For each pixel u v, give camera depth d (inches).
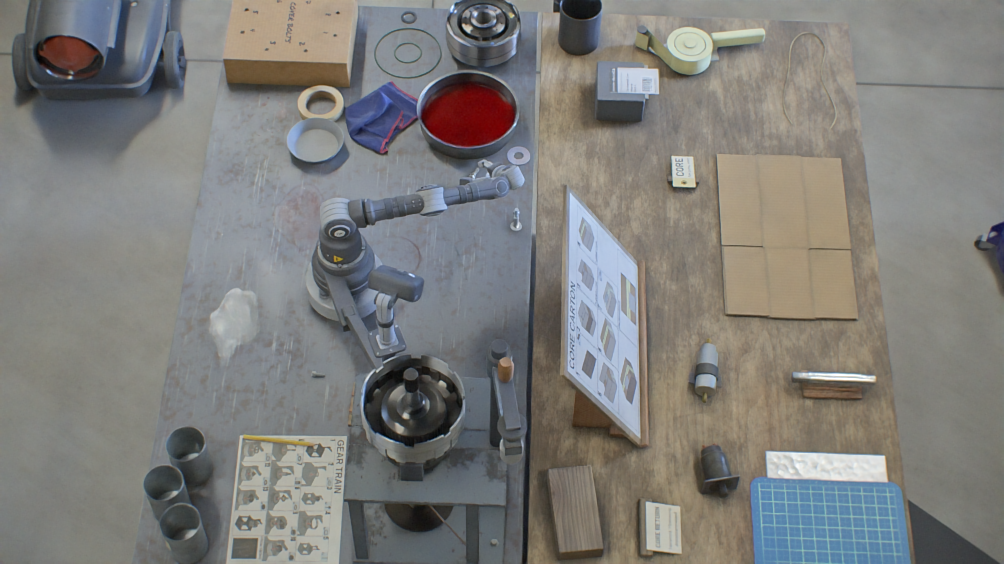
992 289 174.16
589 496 120.21
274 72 144.16
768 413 126.21
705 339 130.15
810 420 125.88
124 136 185.42
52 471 160.29
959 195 181.60
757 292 132.51
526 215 137.25
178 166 182.94
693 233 136.31
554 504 119.80
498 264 134.26
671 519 120.60
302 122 141.64
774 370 128.50
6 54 192.61
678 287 133.08
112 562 154.68
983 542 156.78
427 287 132.84
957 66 192.96
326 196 138.23
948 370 168.14
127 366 167.47
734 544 119.68
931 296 173.55
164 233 177.45
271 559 118.60
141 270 174.54
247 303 131.75
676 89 145.70
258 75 144.58
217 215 136.94
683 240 135.88
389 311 111.98
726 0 198.97
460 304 131.89
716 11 197.86
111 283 173.51
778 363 128.89
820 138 142.51
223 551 118.95
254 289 132.56
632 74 142.73
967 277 175.05
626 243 135.64
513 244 135.47
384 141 141.29
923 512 143.60
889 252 176.90
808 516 120.91
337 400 126.51
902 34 195.92
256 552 118.91
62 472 160.24
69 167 182.71
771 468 123.39
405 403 108.09
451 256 134.69
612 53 148.18
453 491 110.15
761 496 121.84
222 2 197.94
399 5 197.94
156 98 188.82
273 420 125.42
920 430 163.95
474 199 125.73
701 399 126.89
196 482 121.57
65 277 173.91
